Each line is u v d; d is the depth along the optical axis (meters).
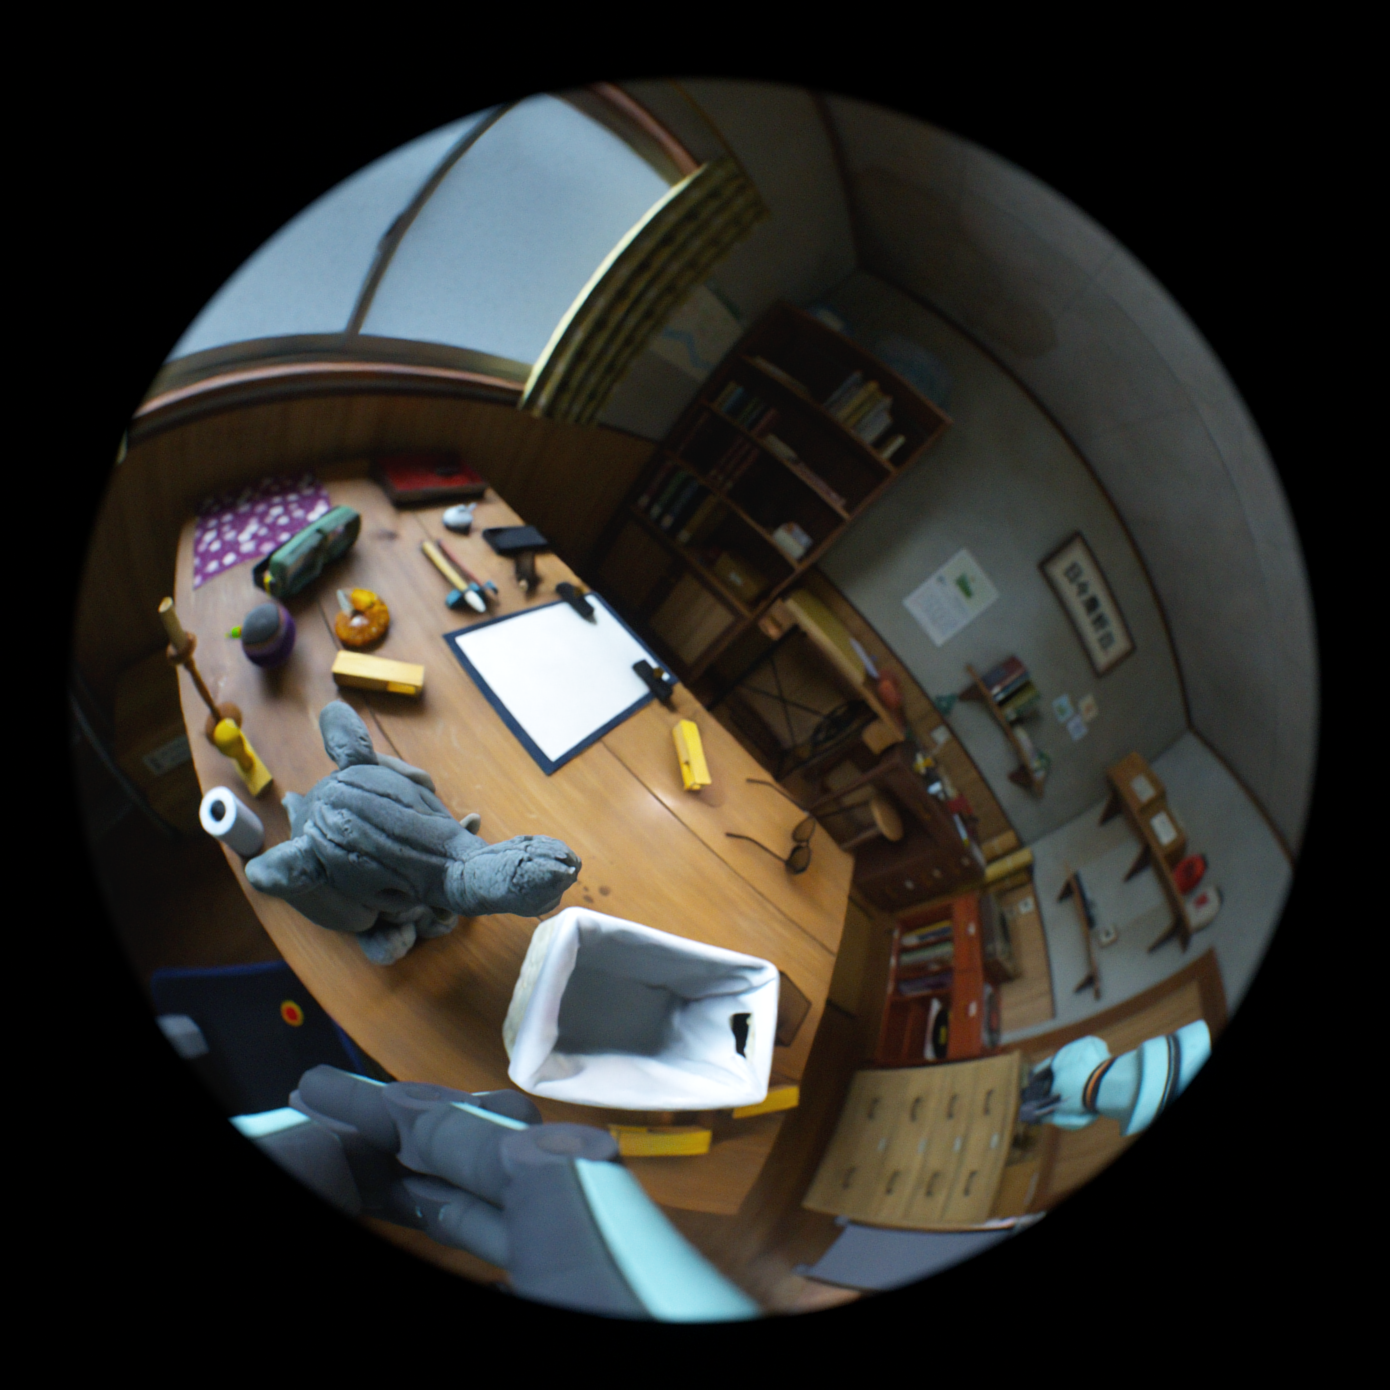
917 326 0.875
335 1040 0.235
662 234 0.396
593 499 1.451
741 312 0.892
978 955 1.077
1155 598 0.784
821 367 1.181
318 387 0.272
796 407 1.331
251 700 0.214
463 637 0.469
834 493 1.269
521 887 0.135
